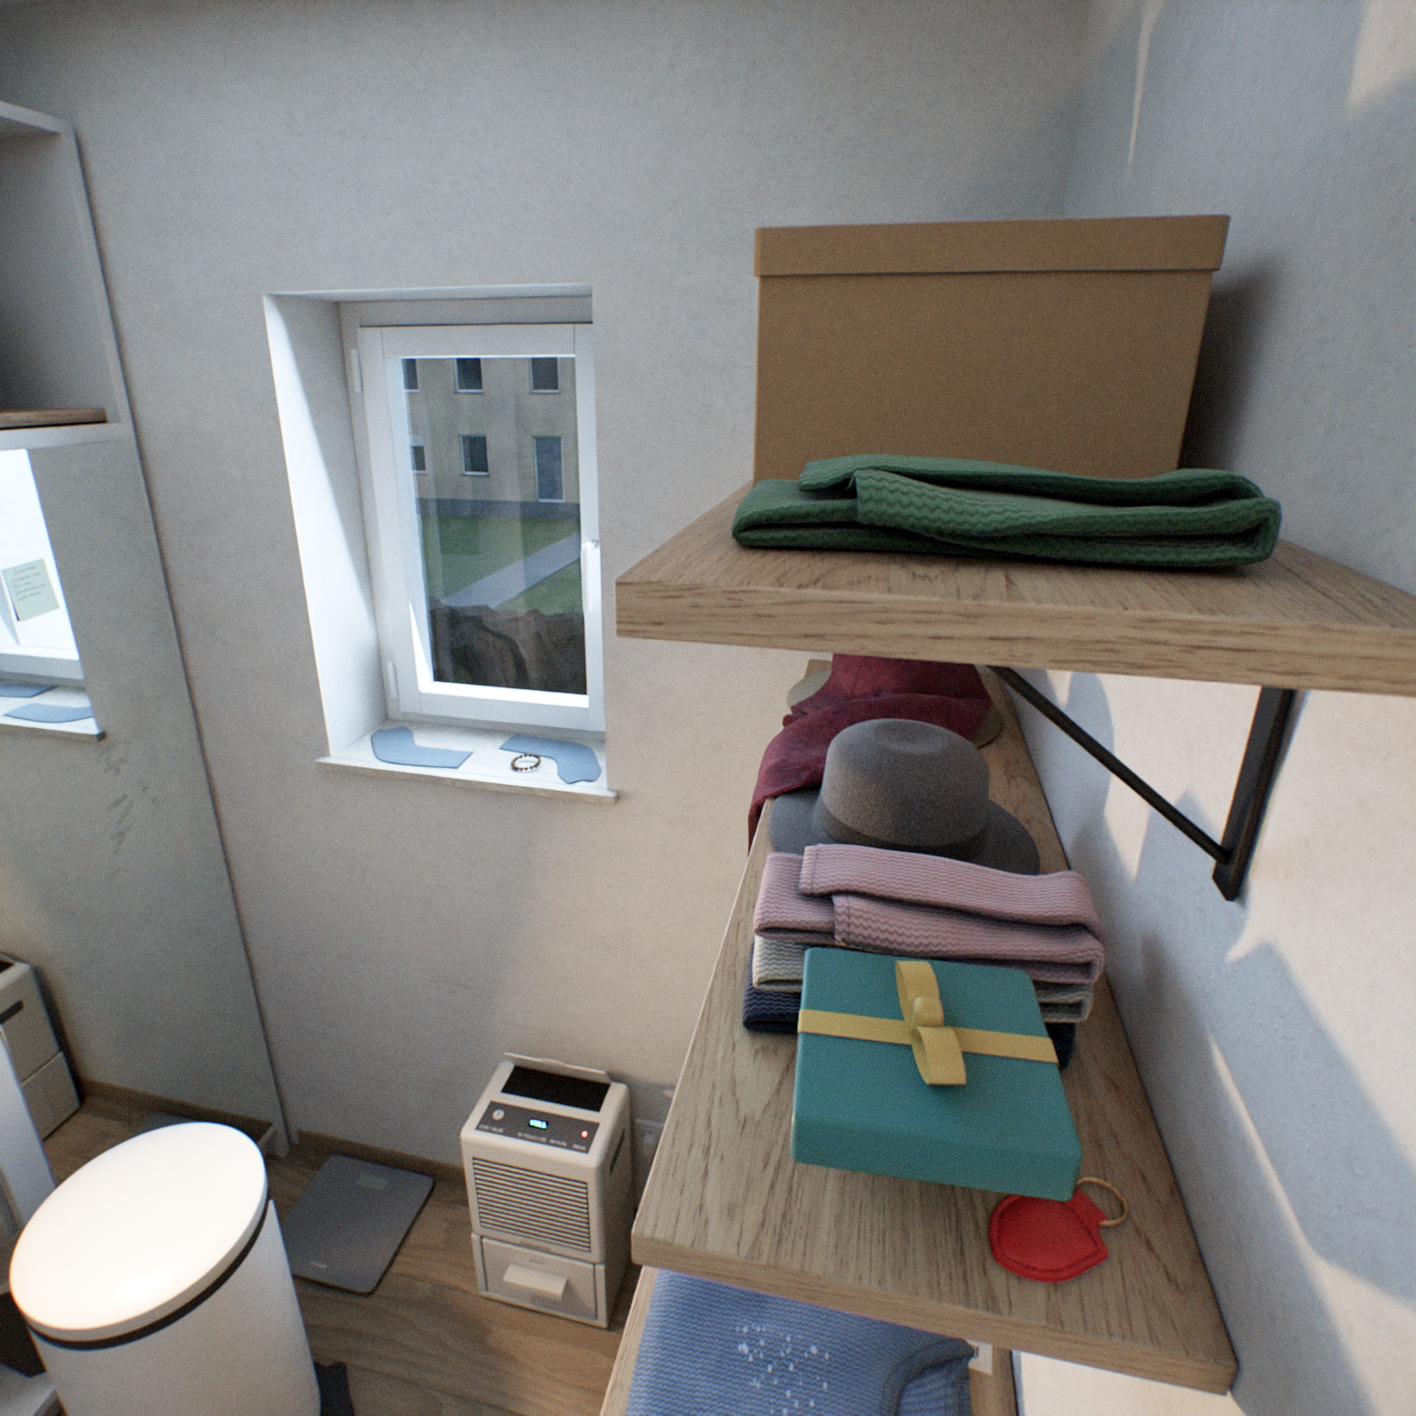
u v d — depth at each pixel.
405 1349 1.743
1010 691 1.258
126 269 1.476
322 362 1.604
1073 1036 0.587
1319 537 0.399
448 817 1.725
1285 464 0.440
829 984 0.510
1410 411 0.335
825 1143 0.419
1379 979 0.325
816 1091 0.433
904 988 0.500
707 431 1.344
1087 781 0.782
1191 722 0.541
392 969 1.911
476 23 1.217
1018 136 1.115
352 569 1.758
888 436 0.537
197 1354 1.231
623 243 1.275
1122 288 0.476
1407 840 0.316
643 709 1.538
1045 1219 0.462
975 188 1.147
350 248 1.373
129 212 1.439
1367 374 0.368
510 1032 1.893
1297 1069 0.378
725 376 1.308
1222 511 0.335
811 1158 0.424
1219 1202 0.441
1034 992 0.503
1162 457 0.500
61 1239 1.244
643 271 1.283
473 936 1.820
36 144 1.388
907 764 0.784
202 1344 1.233
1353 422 0.377
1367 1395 0.305
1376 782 0.338
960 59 1.100
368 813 1.771
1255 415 0.481
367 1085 2.069
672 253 1.265
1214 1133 0.454
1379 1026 0.322
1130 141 0.804
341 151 1.323
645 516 1.415
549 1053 1.888
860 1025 0.476
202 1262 1.222
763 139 1.185
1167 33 0.707
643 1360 0.815
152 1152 1.389
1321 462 0.403
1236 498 0.370
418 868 1.790
